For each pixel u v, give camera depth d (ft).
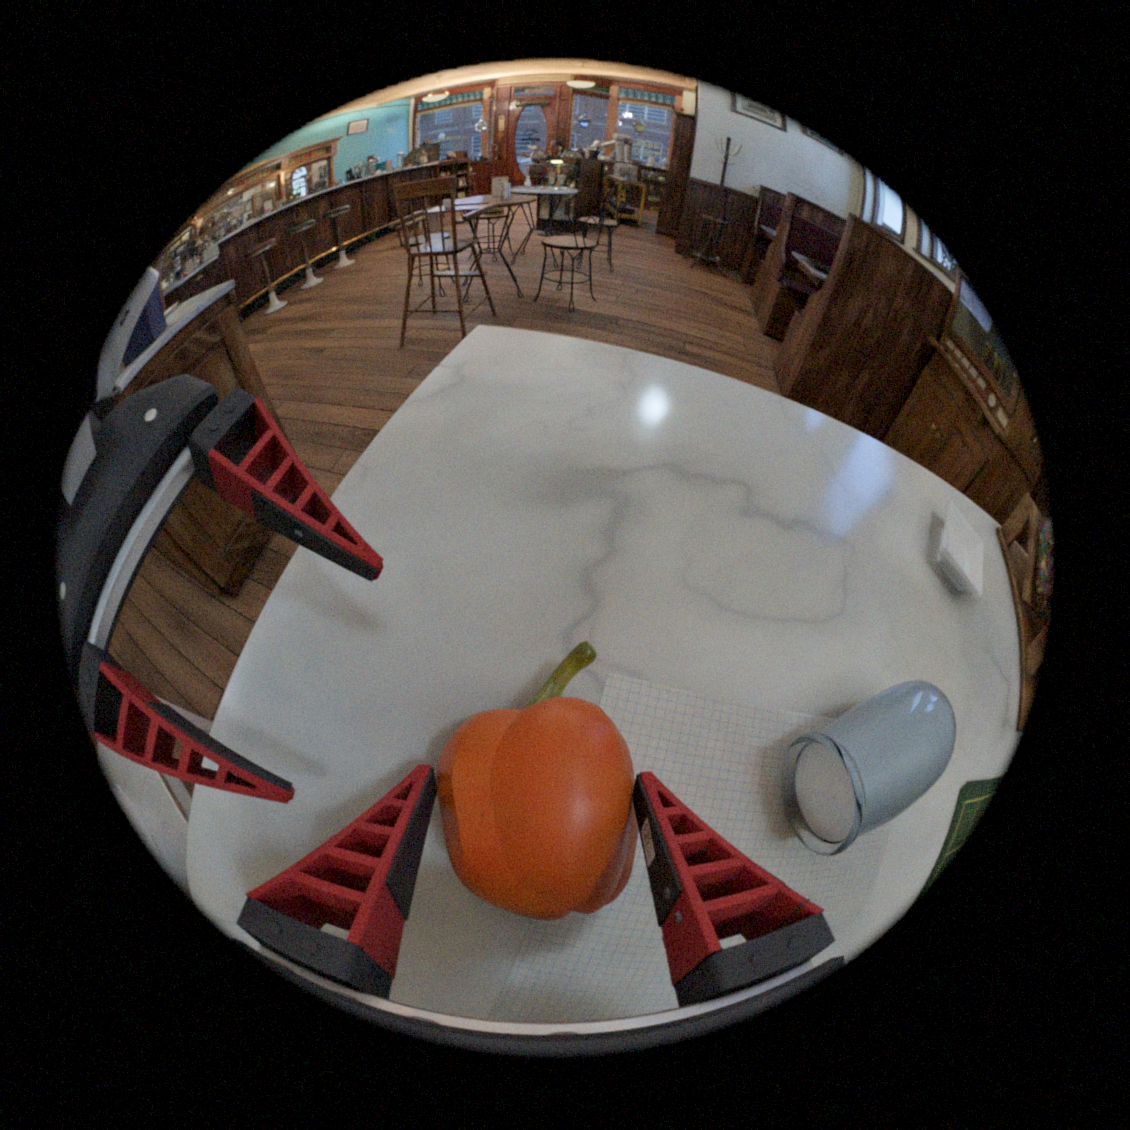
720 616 0.703
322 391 5.800
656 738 0.585
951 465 3.484
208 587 3.225
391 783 0.524
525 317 7.203
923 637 0.680
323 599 0.681
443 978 0.338
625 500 0.834
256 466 0.356
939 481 1.023
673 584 0.735
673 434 0.959
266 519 0.377
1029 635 0.614
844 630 0.692
